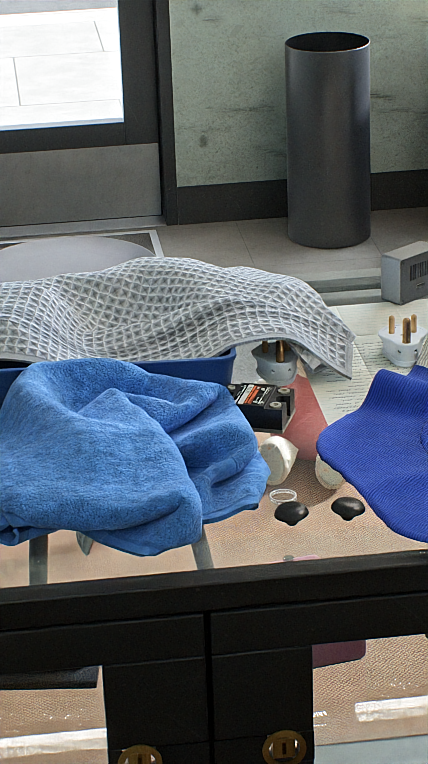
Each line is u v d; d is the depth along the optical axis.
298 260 4.646
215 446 1.460
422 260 1.788
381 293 1.797
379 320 1.755
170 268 1.754
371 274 4.544
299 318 1.654
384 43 4.793
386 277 1.786
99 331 1.693
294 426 3.606
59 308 1.689
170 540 1.365
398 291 1.779
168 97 4.775
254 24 4.733
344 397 1.605
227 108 4.807
